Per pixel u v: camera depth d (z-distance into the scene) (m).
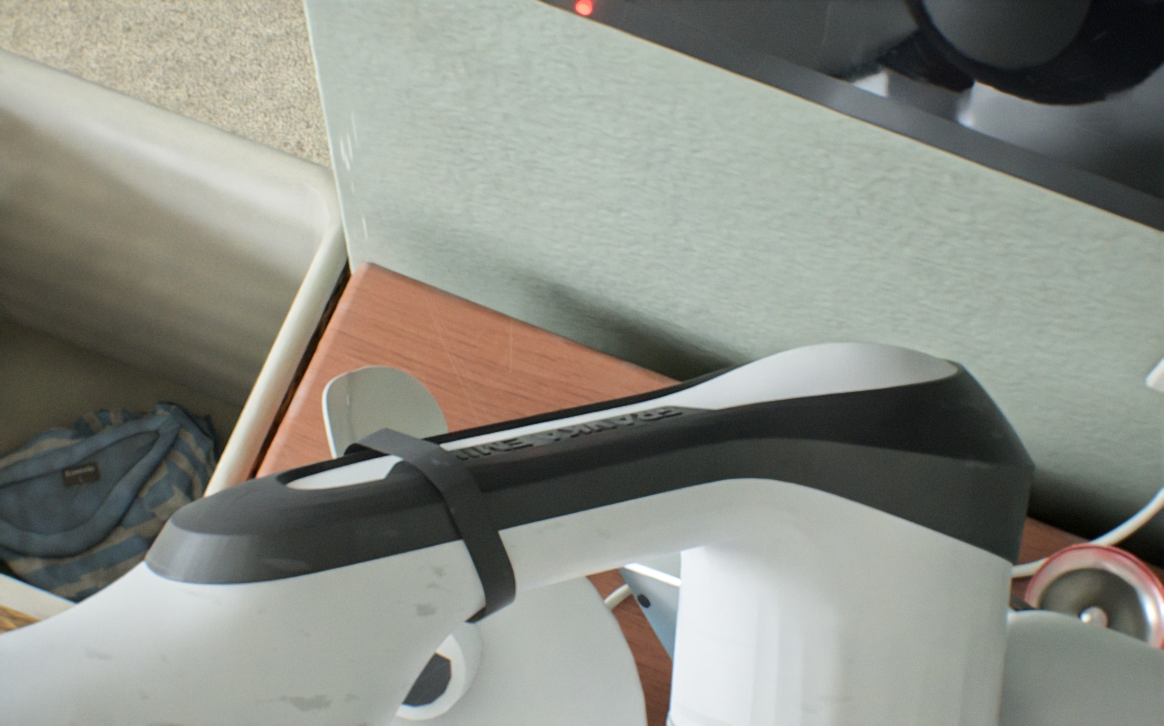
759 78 0.636
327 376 1.106
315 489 0.525
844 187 0.914
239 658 0.494
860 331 1.044
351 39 0.972
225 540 0.508
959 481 0.579
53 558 1.780
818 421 0.575
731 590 0.595
